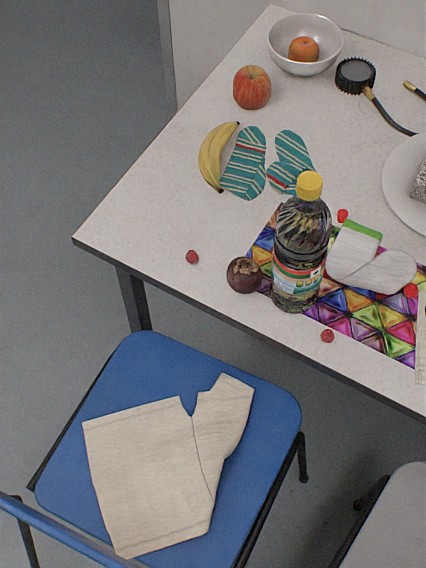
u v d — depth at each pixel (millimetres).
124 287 1369
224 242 1204
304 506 1696
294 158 1299
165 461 1279
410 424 1801
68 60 2543
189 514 1237
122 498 1261
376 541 1220
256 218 1230
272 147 1317
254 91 1322
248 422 1338
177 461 1276
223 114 1364
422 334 1095
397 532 1228
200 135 1336
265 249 1194
